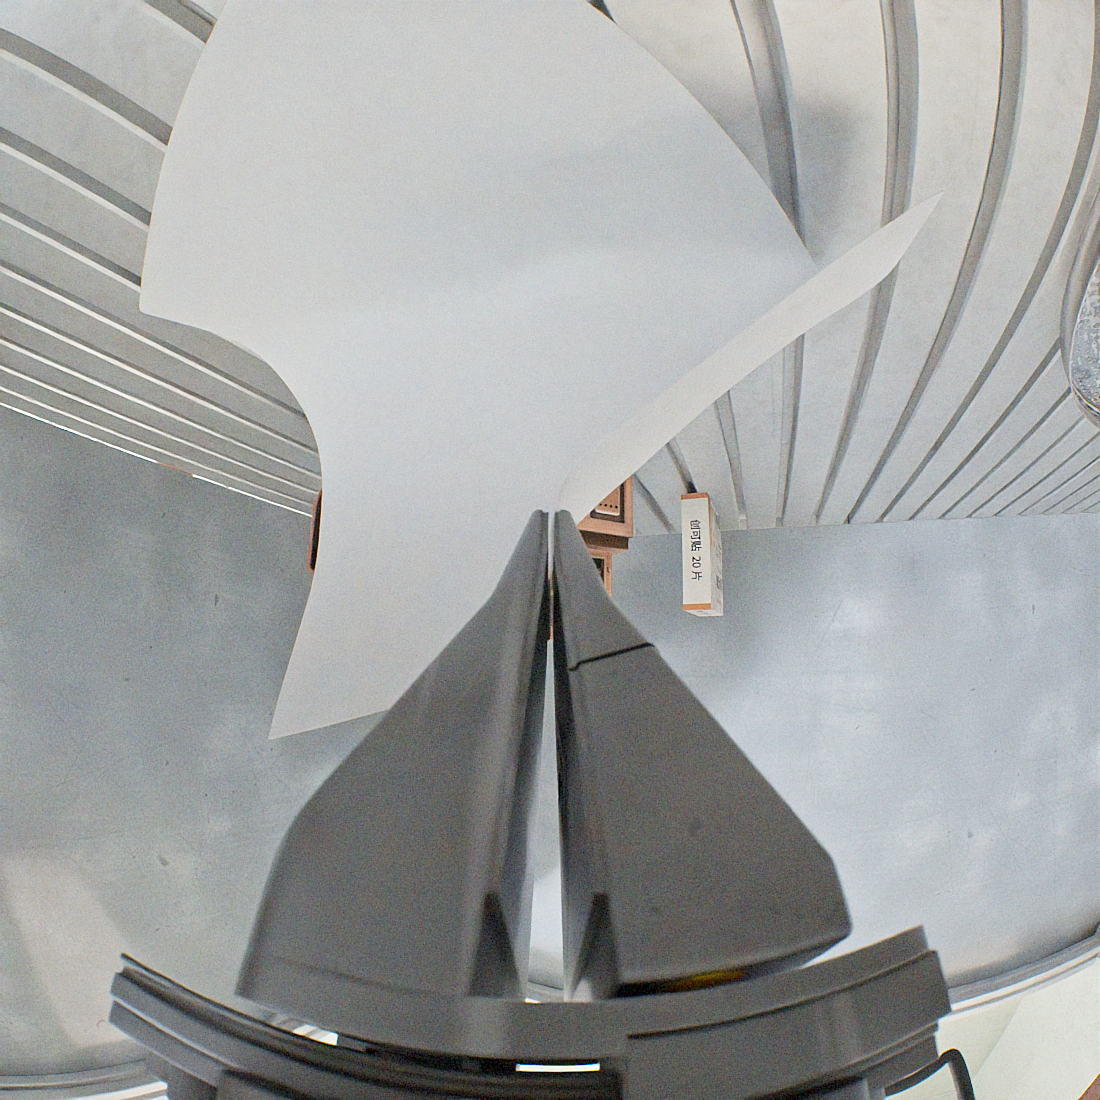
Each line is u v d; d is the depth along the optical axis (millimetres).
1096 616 319
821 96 76
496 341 175
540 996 482
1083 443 207
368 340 195
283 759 469
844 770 443
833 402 248
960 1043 418
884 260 98
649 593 572
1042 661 354
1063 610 348
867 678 454
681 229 142
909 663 436
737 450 333
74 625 270
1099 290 83
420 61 78
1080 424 188
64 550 265
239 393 254
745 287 156
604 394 158
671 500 451
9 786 176
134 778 299
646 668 57
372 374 199
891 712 434
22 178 54
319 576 149
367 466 186
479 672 56
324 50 67
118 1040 141
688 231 143
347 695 93
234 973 319
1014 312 137
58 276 114
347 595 135
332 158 108
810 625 492
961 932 310
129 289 143
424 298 181
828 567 494
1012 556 395
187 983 260
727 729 507
